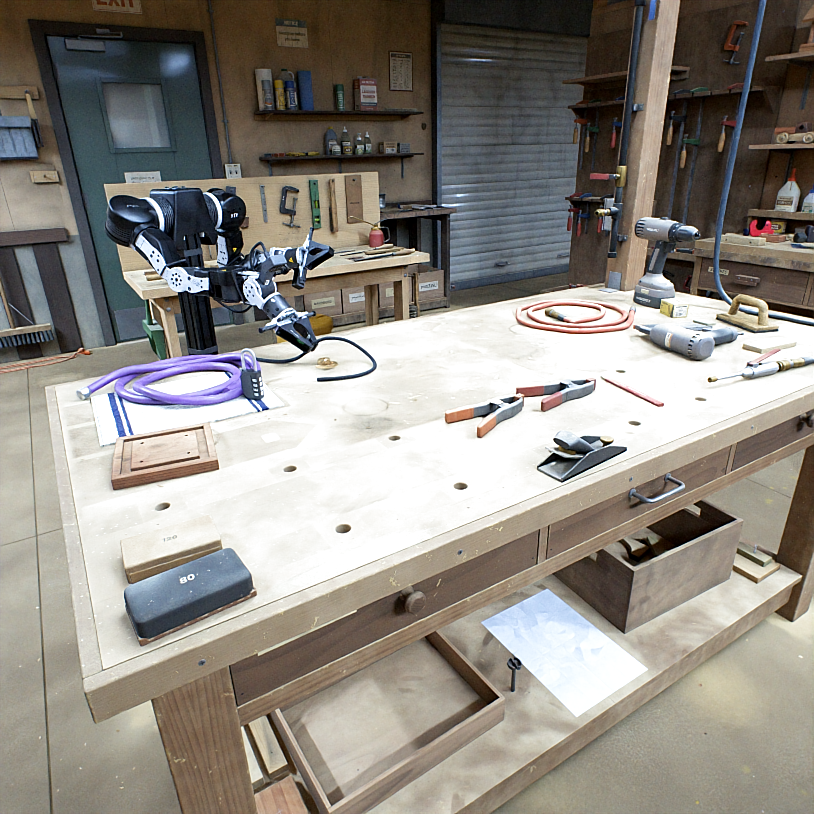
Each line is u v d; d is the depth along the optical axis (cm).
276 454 97.2
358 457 95.6
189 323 170.4
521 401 109.5
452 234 573.7
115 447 96.8
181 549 70.1
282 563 71.3
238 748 75.3
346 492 85.8
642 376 125.7
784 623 174.4
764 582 166.2
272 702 77.4
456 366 134.5
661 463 95.1
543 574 100.4
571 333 155.4
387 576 70.7
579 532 102.0
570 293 198.5
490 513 79.9
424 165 541.7
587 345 146.2
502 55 544.8
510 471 90.2
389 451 97.2
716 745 139.6
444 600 88.9
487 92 547.6
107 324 444.3
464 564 88.6
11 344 408.2
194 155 439.8
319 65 465.0
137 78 405.1
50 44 375.7
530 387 115.9
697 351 131.3
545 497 83.3
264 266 133.2
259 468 93.0
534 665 141.6
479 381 125.5
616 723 145.6
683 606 158.4
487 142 564.0
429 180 549.5
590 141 389.3
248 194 275.2
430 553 73.4
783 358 133.8
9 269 401.2
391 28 485.1
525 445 97.9
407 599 81.2
